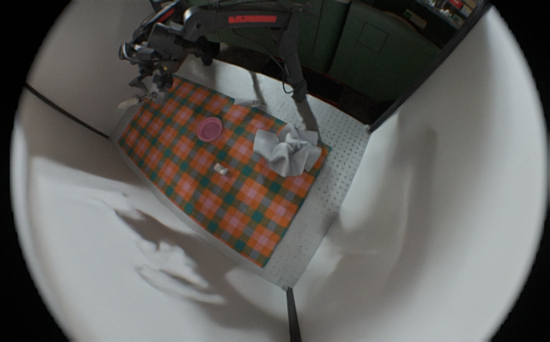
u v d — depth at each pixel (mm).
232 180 637
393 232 241
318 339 209
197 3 890
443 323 61
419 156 264
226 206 613
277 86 755
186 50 279
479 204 95
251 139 681
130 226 310
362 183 519
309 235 586
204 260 432
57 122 252
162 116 724
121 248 222
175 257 346
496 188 75
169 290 226
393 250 214
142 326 113
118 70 552
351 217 460
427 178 216
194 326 180
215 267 432
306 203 616
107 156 519
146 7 434
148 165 656
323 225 595
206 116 714
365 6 543
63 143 245
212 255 496
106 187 347
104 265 151
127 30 442
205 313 228
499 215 62
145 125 714
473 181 114
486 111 103
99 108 554
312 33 880
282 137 638
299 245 577
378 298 174
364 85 1056
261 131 663
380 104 1257
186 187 631
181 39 255
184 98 748
